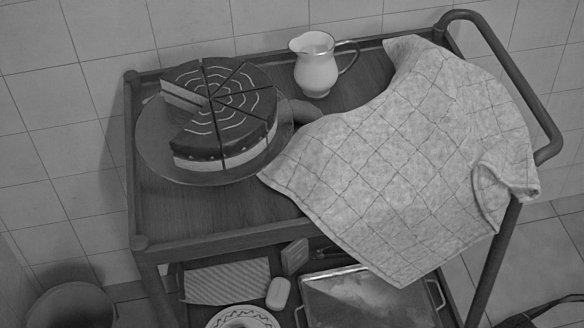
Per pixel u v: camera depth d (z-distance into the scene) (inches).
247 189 41.45
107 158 55.97
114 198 59.81
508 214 42.69
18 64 47.14
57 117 51.56
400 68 42.63
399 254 42.66
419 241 41.67
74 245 63.52
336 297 62.00
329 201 38.62
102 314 61.53
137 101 47.38
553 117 64.33
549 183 72.68
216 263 65.16
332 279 63.35
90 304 60.88
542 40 56.31
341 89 47.47
